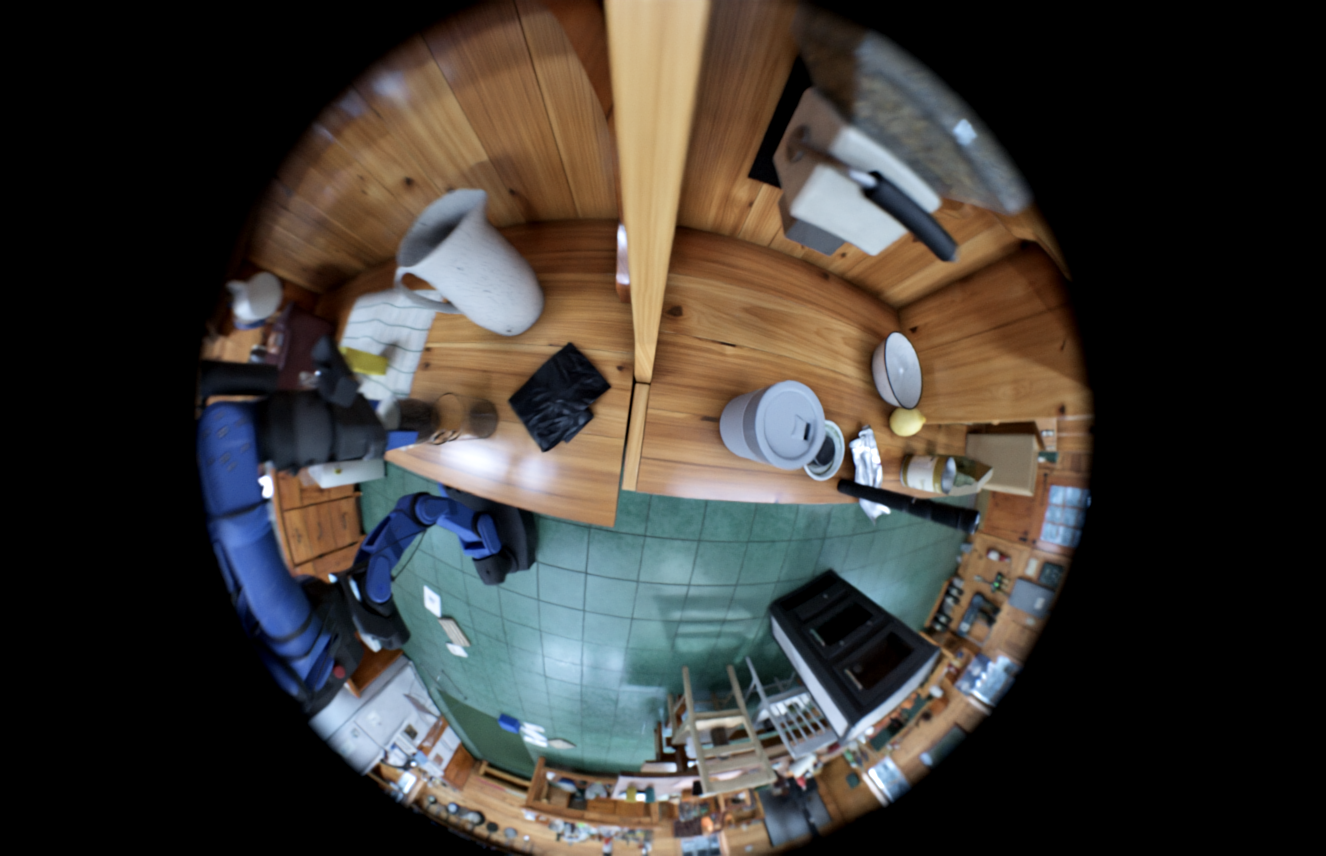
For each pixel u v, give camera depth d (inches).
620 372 12.94
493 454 12.71
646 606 46.76
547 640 45.98
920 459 11.19
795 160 3.71
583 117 5.60
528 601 46.47
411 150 4.18
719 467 12.79
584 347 12.97
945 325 8.49
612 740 43.56
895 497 7.95
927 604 46.01
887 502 8.38
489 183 8.88
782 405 8.32
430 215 5.50
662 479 12.75
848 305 13.28
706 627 46.56
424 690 40.35
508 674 44.95
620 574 47.06
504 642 45.64
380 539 15.36
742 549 47.45
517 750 41.12
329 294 13.18
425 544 46.55
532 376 12.52
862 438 11.93
